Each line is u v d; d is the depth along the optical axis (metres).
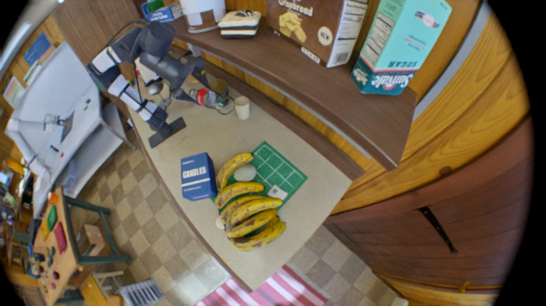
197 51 0.735
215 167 0.581
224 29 0.241
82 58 0.852
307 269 1.119
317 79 0.198
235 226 0.439
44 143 1.060
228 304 0.996
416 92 0.198
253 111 0.688
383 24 0.101
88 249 0.816
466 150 0.142
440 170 0.224
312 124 0.538
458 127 0.147
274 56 0.226
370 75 0.156
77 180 1.287
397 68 0.137
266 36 0.263
